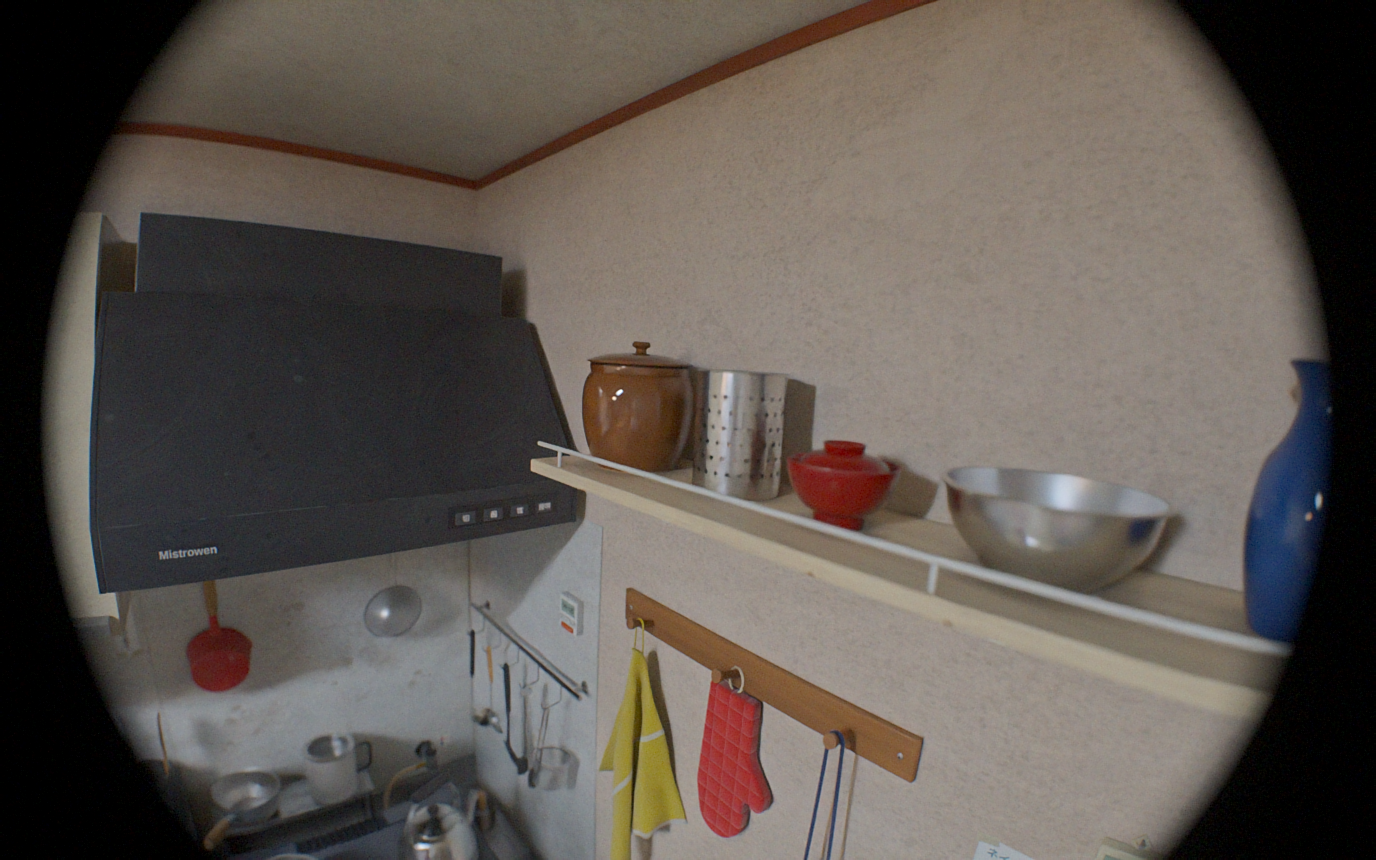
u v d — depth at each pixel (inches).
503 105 38.85
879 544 17.04
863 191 25.98
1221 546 16.49
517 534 53.06
